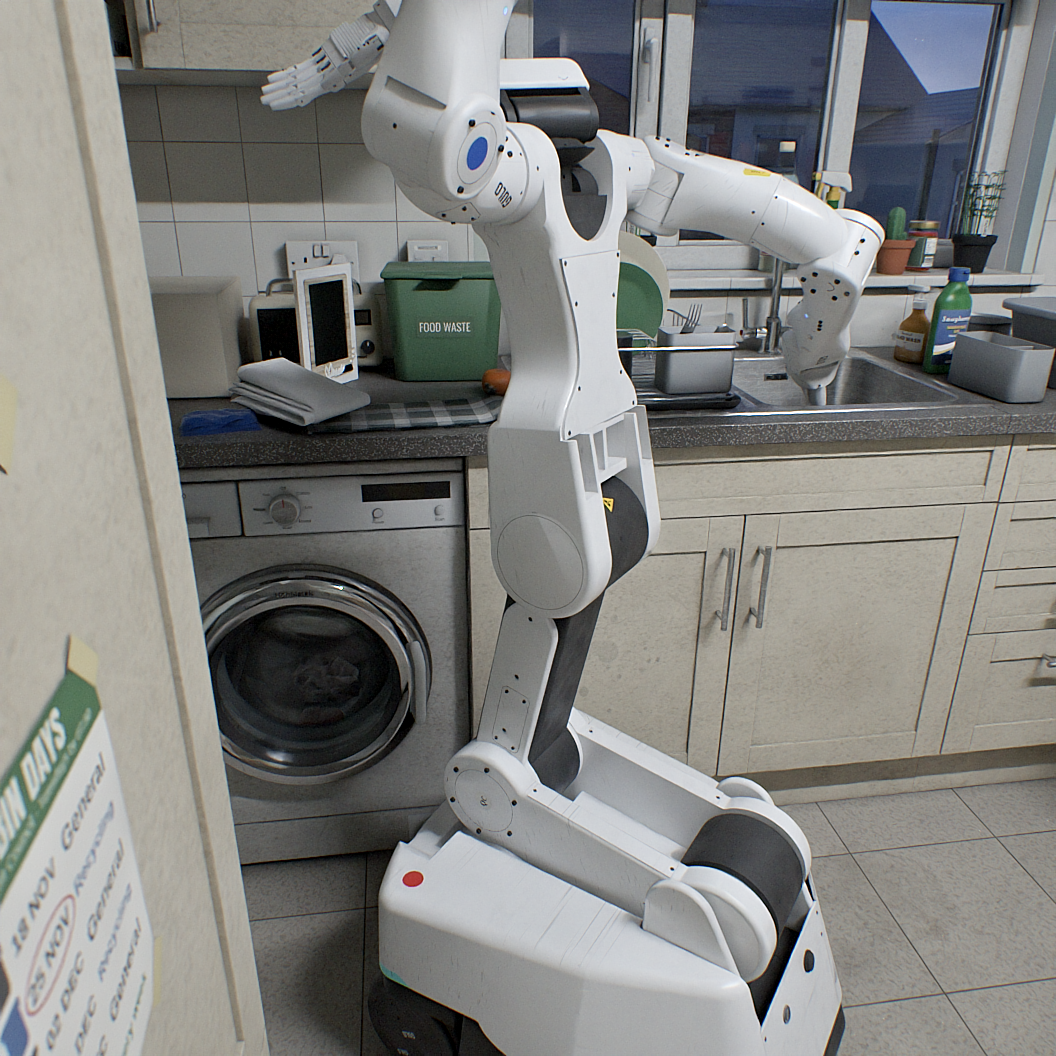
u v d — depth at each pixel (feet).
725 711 5.611
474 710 5.315
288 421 4.489
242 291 5.995
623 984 3.526
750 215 3.646
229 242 5.864
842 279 3.704
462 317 5.459
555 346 3.314
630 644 5.326
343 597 4.843
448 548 4.991
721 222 3.711
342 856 5.783
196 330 5.020
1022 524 5.425
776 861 3.775
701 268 6.872
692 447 4.862
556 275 3.144
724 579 5.226
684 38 6.217
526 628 3.803
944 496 5.237
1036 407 5.148
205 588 4.860
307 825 5.597
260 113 5.598
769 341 6.459
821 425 4.839
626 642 5.316
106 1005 1.284
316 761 5.280
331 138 5.715
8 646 1.048
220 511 4.689
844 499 5.140
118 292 1.476
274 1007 4.743
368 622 4.938
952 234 6.825
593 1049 3.600
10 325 1.099
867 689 5.745
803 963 3.995
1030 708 6.030
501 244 3.181
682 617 5.308
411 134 2.481
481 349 5.564
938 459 5.154
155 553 1.652
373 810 5.623
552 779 4.204
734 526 5.096
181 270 5.885
